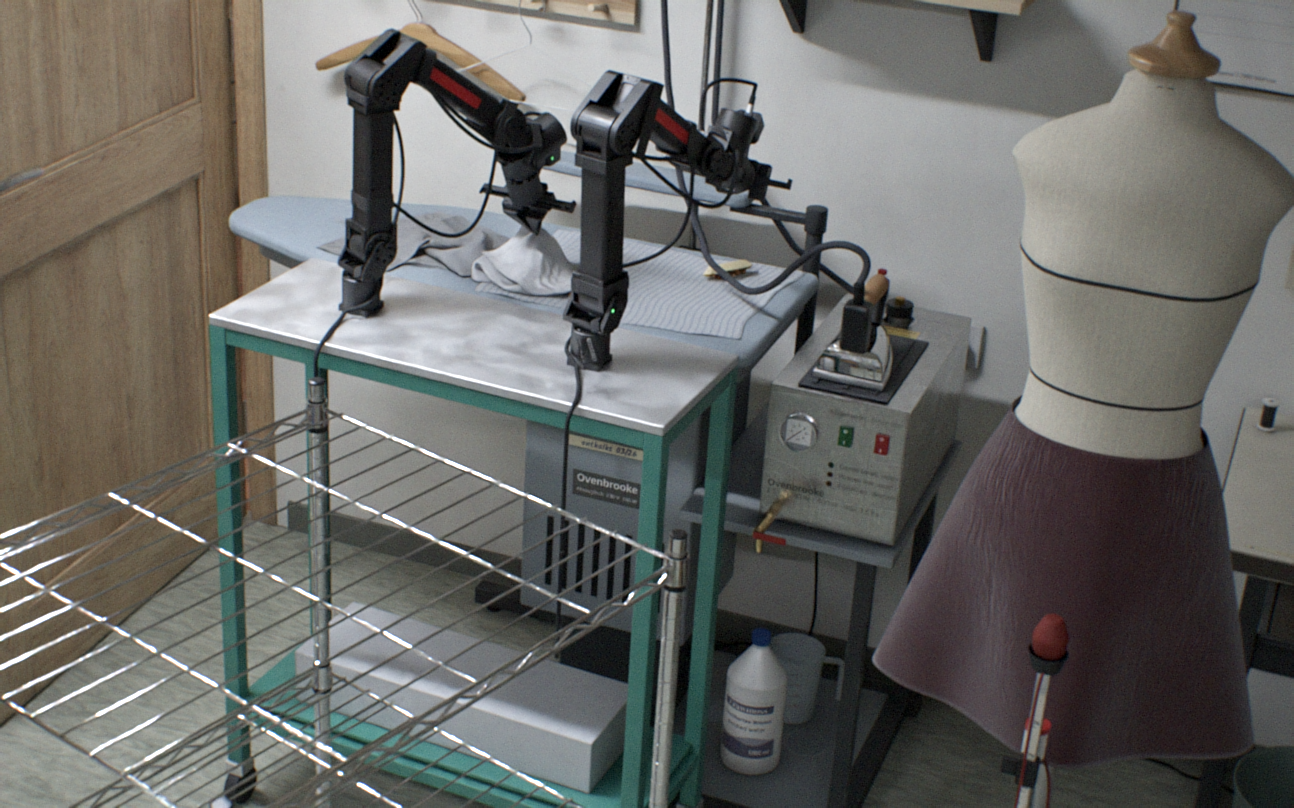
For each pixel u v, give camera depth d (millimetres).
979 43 3258
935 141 3430
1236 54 3165
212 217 3961
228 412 3090
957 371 3363
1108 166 2326
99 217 3573
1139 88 2335
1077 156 2351
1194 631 2539
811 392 3070
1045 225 2395
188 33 3761
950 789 3586
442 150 3813
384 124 2951
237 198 6052
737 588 3953
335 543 4285
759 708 3444
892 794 3562
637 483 3318
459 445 4075
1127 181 2314
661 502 2821
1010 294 3489
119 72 3564
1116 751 2595
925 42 3368
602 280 2867
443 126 3791
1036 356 2505
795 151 3537
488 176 3797
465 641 3360
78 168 3480
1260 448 3221
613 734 3196
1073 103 3313
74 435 3656
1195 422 2482
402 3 3720
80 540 3747
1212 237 2313
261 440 2144
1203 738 2600
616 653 3552
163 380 3926
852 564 3830
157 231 3794
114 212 3617
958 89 3378
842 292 3610
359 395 4122
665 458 2794
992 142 3392
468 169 3808
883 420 3041
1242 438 3253
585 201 2833
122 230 3676
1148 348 2393
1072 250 2364
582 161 2800
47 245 3435
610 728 3175
